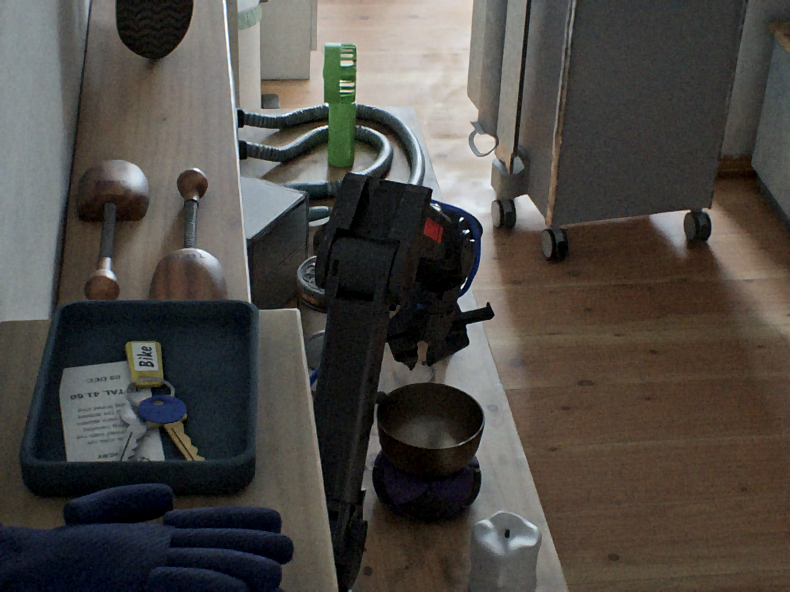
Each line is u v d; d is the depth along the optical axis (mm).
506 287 3411
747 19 3681
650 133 3414
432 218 1498
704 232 3577
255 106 4042
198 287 1252
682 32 3289
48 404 834
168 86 1643
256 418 822
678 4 3247
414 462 1571
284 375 880
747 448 2936
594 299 3381
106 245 1311
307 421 843
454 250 1611
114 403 842
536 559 1512
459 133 4074
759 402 3068
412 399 1659
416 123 2460
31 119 1143
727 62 3367
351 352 1384
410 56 4506
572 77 3273
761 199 3814
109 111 1585
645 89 3344
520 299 3369
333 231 1384
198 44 1744
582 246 3580
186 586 667
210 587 666
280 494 789
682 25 3279
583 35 3222
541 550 1592
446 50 4554
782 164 3650
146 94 1624
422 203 1382
